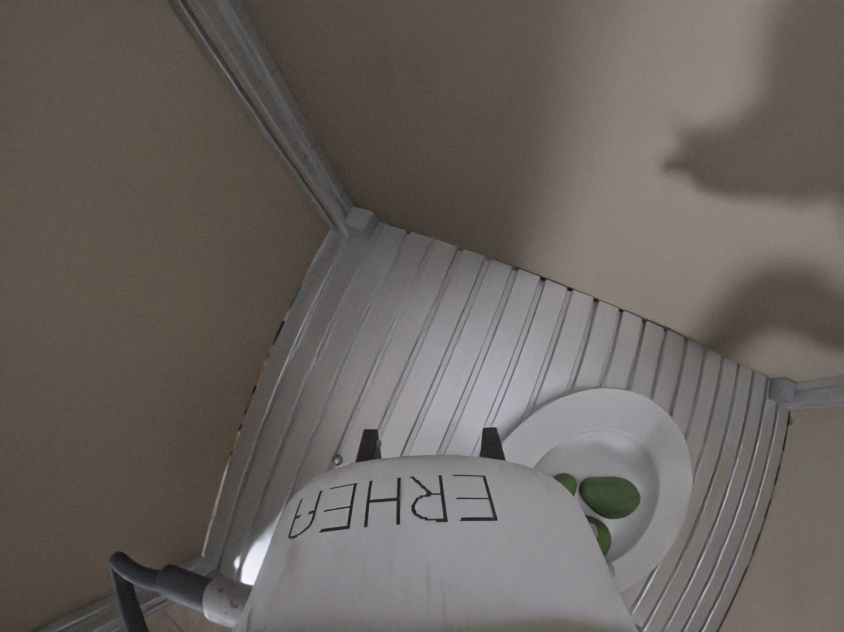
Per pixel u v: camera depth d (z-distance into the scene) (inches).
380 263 19.84
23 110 3.17
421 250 19.80
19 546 4.15
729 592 10.80
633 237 11.48
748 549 11.52
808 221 5.49
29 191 4.06
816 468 9.86
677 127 6.20
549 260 16.49
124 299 8.40
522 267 18.62
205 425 14.56
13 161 3.41
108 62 4.58
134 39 4.87
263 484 16.54
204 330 13.18
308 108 11.69
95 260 6.81
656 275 12.88
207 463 15.12
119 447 8.90
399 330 18.52
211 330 13.66
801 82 3.08
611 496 12.58
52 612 4.71
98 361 7.66
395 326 19.11
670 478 12.40
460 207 15.40
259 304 16.78
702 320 13.91
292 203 16.36
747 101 4.29
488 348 17.78
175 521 12.58
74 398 6.73
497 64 7.17
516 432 13.97
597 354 16.98
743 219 7.27
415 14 6.28
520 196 12.66
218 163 10.62
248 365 17.32
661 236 10.49
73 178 5.18
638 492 12.55
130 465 9.52
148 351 10.06
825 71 2.58
